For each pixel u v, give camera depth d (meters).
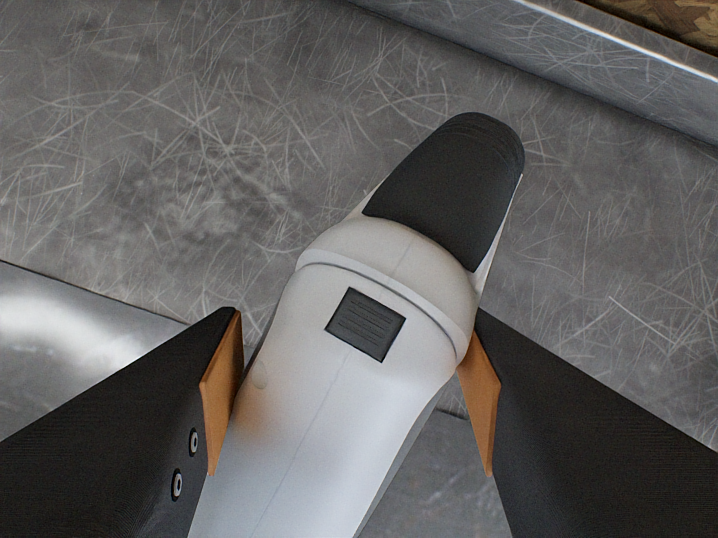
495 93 0.341
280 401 0.128
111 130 0.318
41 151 0.314
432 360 0.123
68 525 0.075
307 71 0.331
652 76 0.305
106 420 0.098
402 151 0.334
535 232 0.339
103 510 0.078
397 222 0.136
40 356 0.304
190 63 0.324
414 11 0.321
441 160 0.160
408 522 0.318
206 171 0.322
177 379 0.112
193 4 0.327
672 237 0.347
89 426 0.096
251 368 0.138
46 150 0.314
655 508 0.077
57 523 0.075
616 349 0.339
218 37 0.327
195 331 0.134
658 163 0.349
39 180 0.313
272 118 0.327
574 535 0.077
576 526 0.077
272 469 0.130
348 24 0.335
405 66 0.337
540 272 0.337
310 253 0.131
